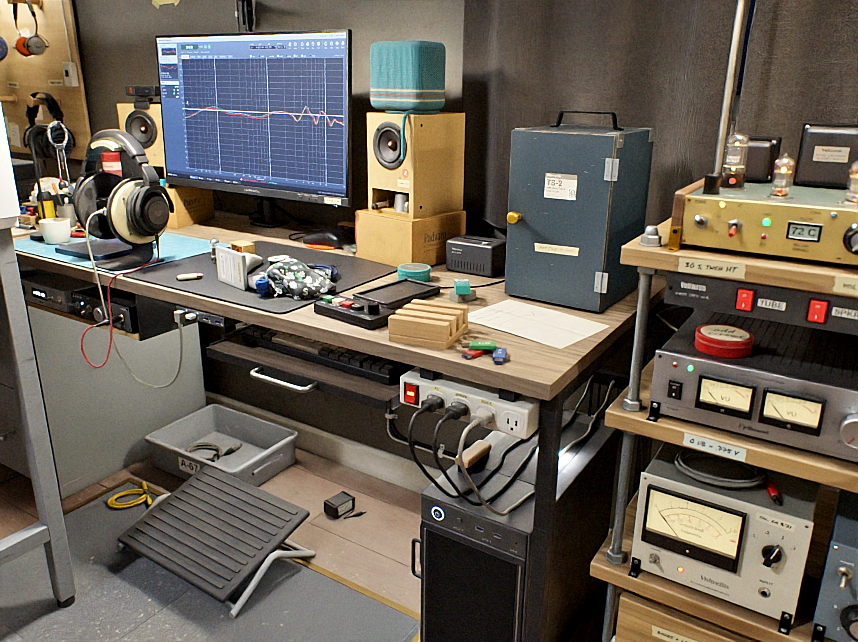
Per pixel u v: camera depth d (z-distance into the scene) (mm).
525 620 1159
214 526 1719
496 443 1369
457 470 1269
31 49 2287
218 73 1663
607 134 1141
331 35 1465
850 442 842
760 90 1235
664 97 1377
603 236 1179
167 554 1660
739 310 878
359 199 1869
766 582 964
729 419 933
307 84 1528
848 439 842
